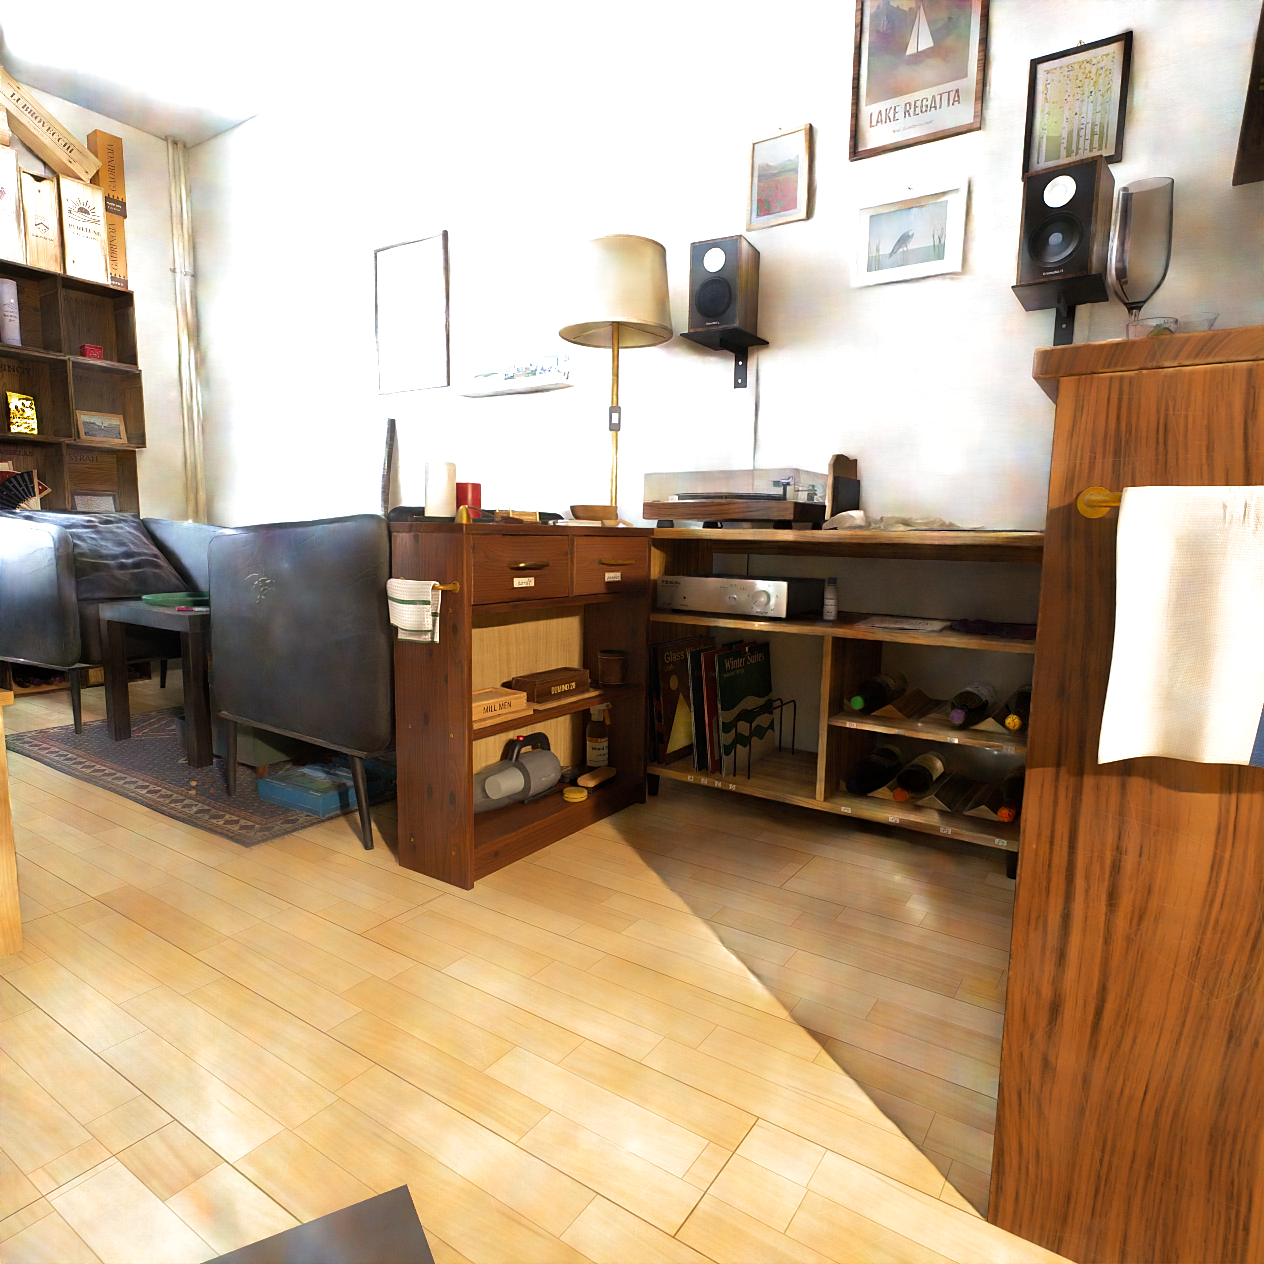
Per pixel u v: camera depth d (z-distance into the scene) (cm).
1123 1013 73.9
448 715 155.2
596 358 259.9
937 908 153.2
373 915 146.7
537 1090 101.5
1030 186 170.1
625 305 213.6
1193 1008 70.7
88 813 195.9
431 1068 105.3
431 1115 96.8
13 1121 94.7
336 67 309.3
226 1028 112.9
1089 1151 76.7
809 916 149.1
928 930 144.5
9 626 276.9
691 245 214.5
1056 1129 78.2
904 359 206.4
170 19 281.6
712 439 239.4
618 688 200.3
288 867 166.7
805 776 205.1
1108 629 71.5
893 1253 79.2
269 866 167.1
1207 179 168.7
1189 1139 71.9
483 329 285.9
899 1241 80.6
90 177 329.4
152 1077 102.7
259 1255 30.6
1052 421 189.1
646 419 251.6
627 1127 95.4
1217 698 62.0
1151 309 176.3
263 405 364.7
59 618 260.6
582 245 216.3
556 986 124.7
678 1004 120.5
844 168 210.1
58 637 261.6
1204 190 169.1
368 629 164.7
